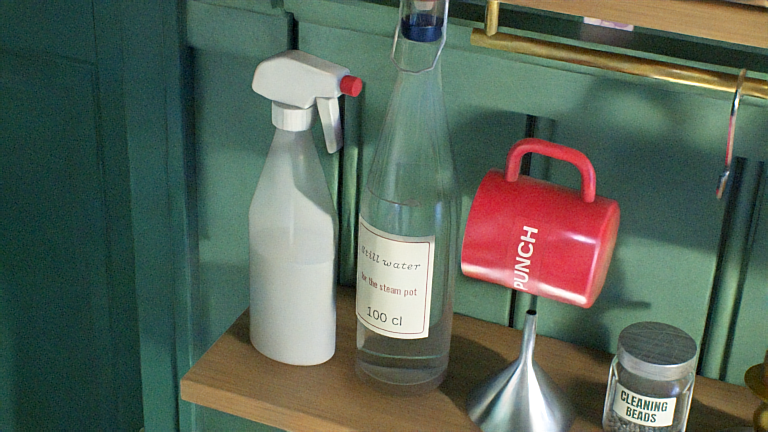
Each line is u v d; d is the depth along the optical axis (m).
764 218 1.029
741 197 1.030
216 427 1.368
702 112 0.996
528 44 0.847
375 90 1.112
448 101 1.090
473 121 1.089
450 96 1.073
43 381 1.603
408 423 1.035
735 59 0.958
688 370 0.986
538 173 1.090
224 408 1.068
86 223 1.466
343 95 1.139
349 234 1.192
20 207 1.486
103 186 1.418
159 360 1.324
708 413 1.065
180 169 1.195
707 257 1.063
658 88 1.000
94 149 1.413
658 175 1.048
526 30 0.992
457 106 1.089
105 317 1.522
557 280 0.878
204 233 1.255
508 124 1.078
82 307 1.522
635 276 1.097
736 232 1.045
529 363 1.031
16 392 1.632
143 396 1.357
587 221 0.871
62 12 1.331
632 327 1.018
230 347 1.116
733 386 1.100
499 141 1.088
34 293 1.540
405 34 0.943
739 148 0.998
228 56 1.153
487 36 0.855
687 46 0.978
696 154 1.027
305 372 1.089
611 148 1.053
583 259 0.866
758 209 1.034
